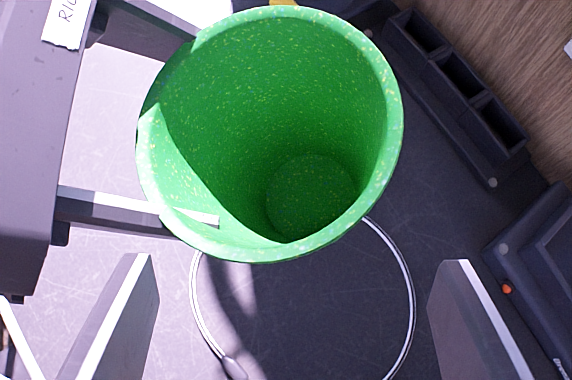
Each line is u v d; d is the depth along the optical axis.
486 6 0.363
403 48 0.418
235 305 0.350
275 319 0.348
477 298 0.102
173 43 0.146
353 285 0.362
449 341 0.106
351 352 0.342
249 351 0.338
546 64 0.337
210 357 0.334
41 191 0.093
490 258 0.360
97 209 0.114
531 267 0.337
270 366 0.335
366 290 0.361
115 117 0.401
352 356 0.341
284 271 0.362
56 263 0.350
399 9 0.471
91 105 0.404
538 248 0.320
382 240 0.377
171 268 0.357
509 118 0.383
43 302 0.338
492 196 0.398
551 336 0.326
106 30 0.137
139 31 0.138
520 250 0.342
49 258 0.351
